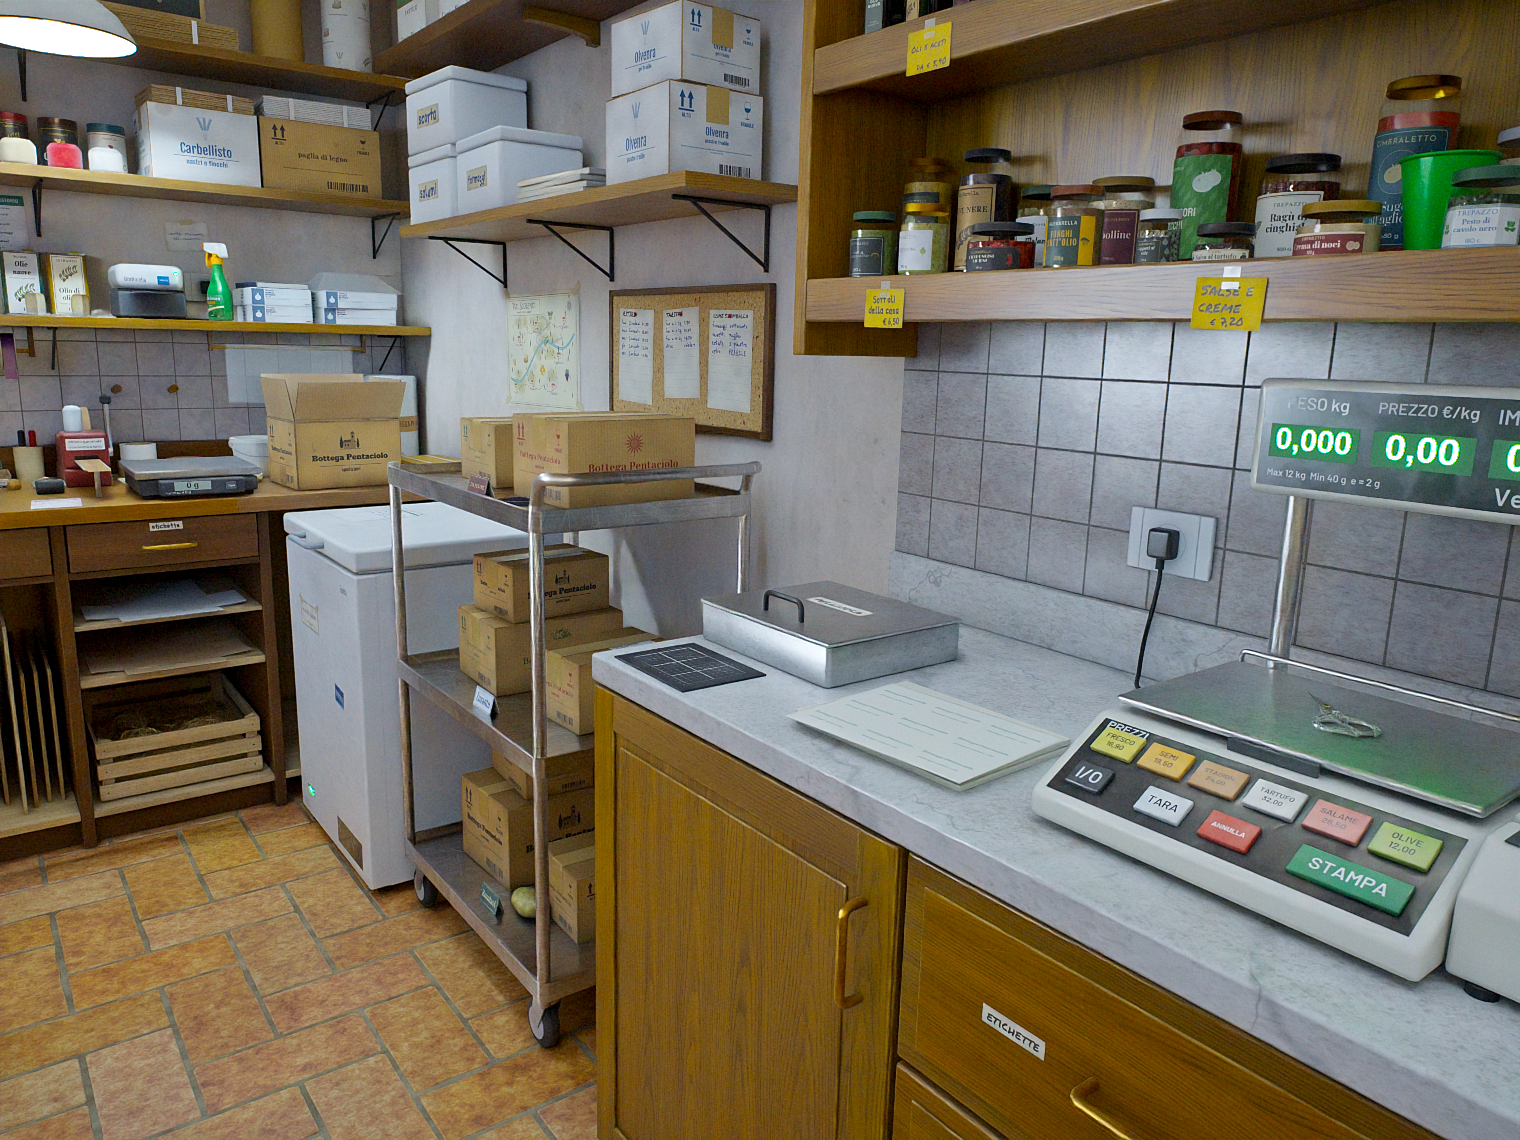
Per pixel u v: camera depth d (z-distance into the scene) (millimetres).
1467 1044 697
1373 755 900
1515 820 795
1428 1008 734
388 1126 1837
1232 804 900
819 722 1213
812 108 1548
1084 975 884
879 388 1850
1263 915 851
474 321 3199
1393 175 1080
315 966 2294
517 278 2937
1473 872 754
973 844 962
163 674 2827
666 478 1858
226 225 3306
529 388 2941
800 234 1595
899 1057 1104
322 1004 2165
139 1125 1824
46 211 3027
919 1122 1063
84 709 3047
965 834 979
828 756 1156
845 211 1618
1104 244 1349
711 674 1420
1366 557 1230
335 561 2548
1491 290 898
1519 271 881
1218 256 1116
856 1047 1128
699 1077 1400
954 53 1328
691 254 2261
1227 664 1154
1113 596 1506
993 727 1210
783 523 2103
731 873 1289
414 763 2559
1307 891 809
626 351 2482
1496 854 754
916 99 1651
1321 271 1005
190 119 2968
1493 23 1077
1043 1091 929
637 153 1956
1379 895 779
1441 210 993
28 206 3001
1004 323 1610
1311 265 1012
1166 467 1420
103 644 3034
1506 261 887
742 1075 1315
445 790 2620
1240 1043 777
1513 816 827
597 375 2636
